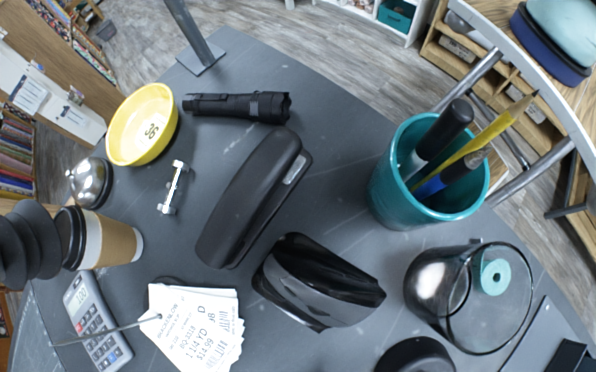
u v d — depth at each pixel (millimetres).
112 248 169
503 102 1119
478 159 82
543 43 168
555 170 1028
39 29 565
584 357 76
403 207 135
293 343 184
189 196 239
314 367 174
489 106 1226
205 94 242
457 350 160
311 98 261
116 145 246
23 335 182
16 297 1099
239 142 252
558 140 917
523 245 181
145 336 192
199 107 248
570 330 124
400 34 1357
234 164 245
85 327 181
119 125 254
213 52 303
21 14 391
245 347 185
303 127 250
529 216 979
